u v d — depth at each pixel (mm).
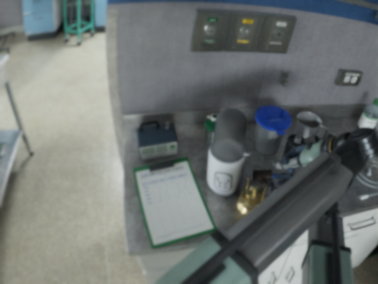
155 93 947
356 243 1446
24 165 1208
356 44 1283
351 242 1399
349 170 532
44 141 1443
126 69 811
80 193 1388
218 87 1092
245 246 391
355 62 1358
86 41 2538
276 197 458
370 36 1285
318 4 1049
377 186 1261
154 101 966
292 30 1044
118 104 873
